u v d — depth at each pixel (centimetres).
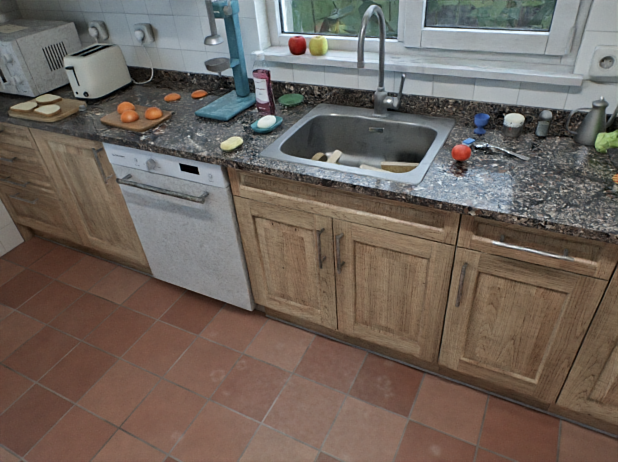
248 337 209.6
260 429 173.4
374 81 181.4
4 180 240.5
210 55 210.7
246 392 186.7
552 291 132.3
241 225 178.8
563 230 115.3
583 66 146.4
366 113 177.0
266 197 163.4
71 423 181.5
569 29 147.7
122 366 202.0
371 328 178.9
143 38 217.6
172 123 184.7
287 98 193.5
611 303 125.1
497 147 145.2
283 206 162.5
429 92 173.9
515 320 143.7
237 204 172.8
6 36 212.5
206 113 184.5
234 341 208.4
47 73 222.3
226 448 168.5
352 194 144.8
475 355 160.8
